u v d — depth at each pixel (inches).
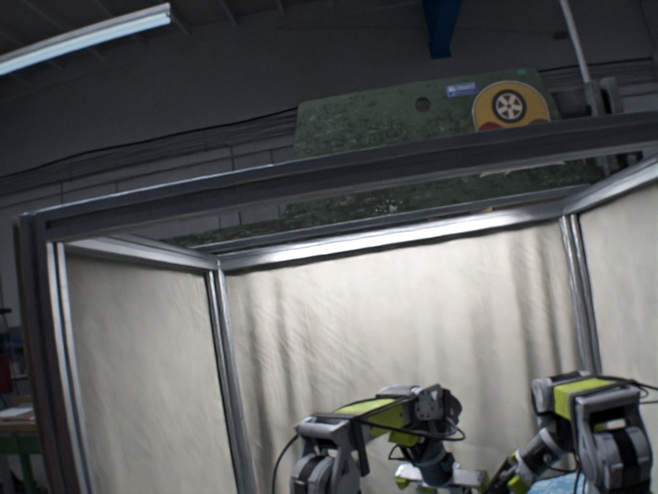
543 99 104.79
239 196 22.52
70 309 27.77
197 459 43.41
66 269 28.01
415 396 29.04
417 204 105.48
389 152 22.22
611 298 47.51
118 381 32.10
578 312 51.11
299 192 22.34
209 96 234.47
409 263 54.74
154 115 236.48
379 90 108.52
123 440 31.08
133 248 33.23
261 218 226.46
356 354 54.15
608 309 48.29
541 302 53.13
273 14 233.45
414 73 225.77
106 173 236.28
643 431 21.42
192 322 48.69
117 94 239.74
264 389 54.13
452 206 48.09
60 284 23.81
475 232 54.55
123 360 33.32
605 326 49.03
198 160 231.98
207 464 45.29
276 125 226.88
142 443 33.42
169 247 40.10
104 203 22.98
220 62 235.61
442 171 22.00
